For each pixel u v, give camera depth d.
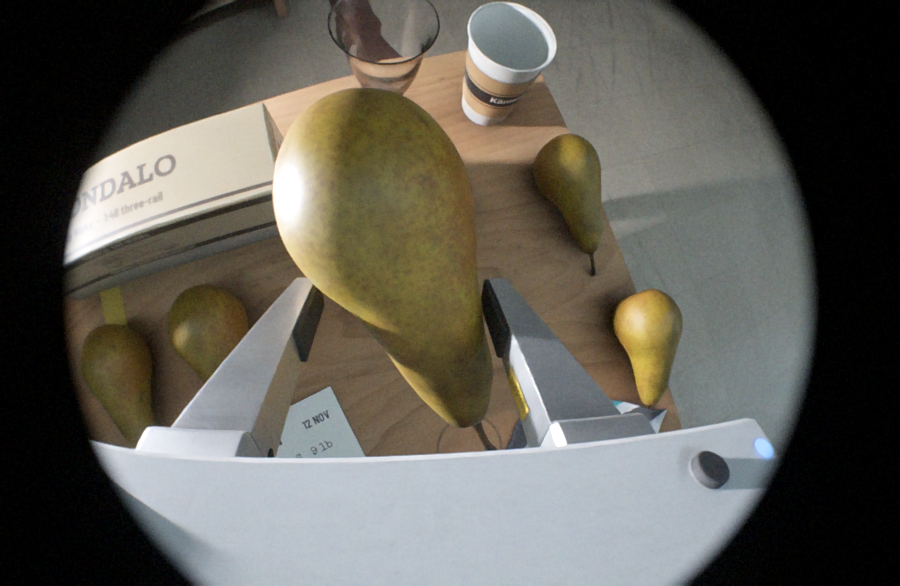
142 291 0.329
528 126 0.409
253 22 1.201
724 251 1.374
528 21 0.309
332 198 0.086
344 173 0.085
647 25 1.474
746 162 1.461
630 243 1.306
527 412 0.091
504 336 0.109
